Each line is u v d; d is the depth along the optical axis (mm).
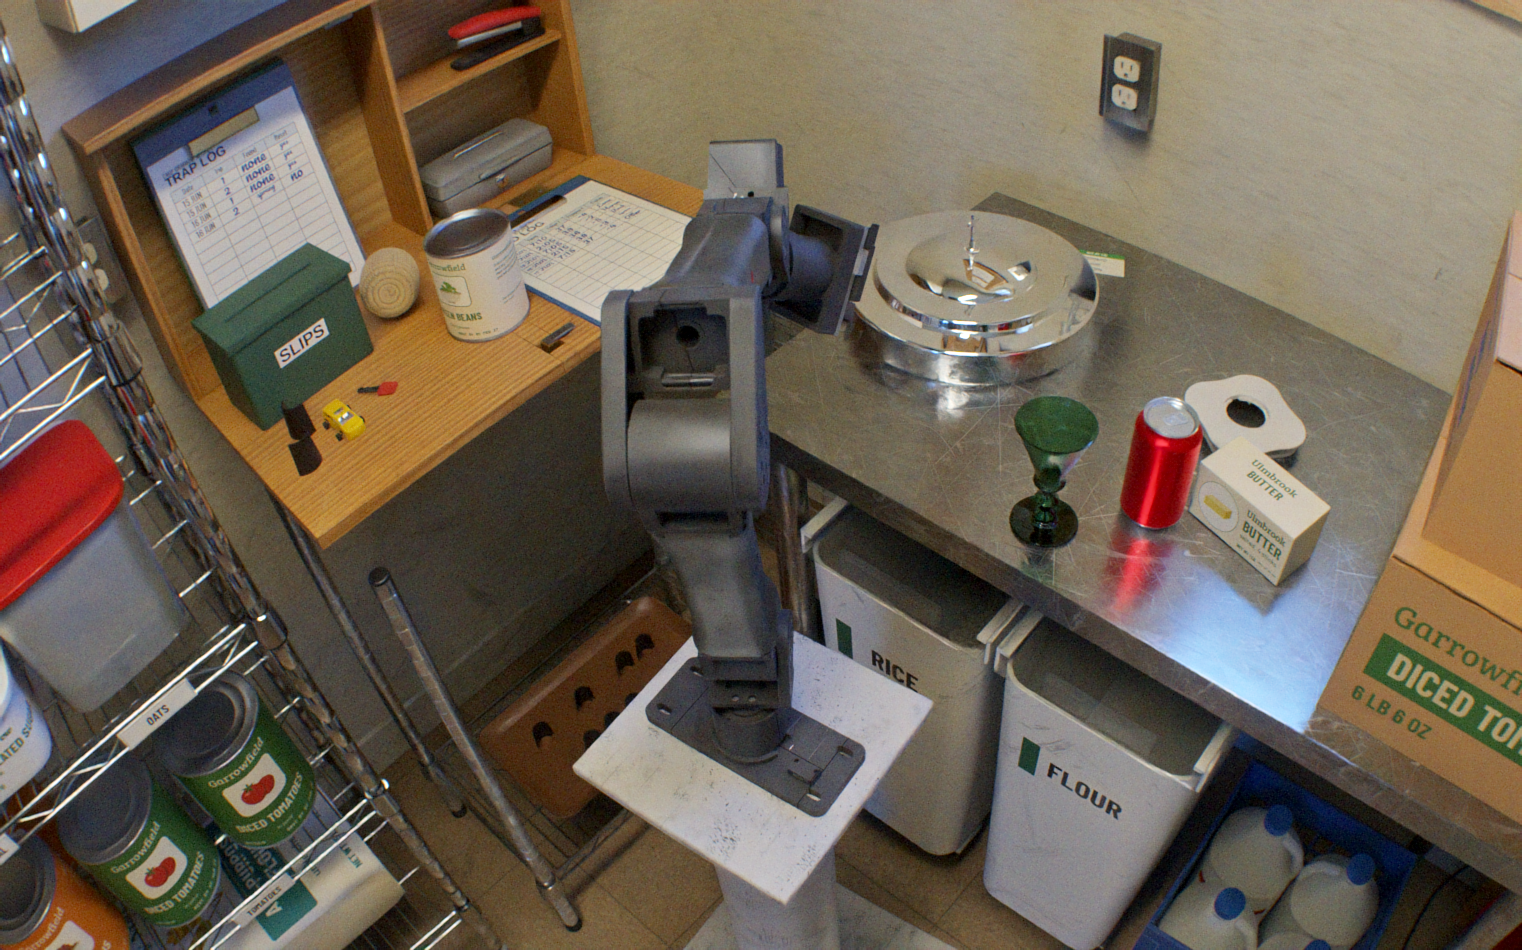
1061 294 1173
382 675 1504
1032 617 1150
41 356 720
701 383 600
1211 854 1421
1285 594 913
